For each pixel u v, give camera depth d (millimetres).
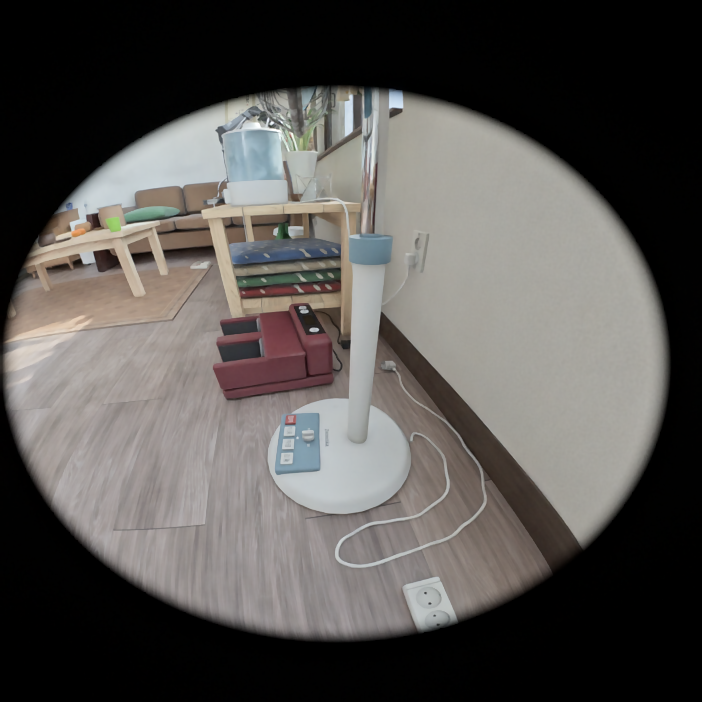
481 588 388
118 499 529
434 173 604
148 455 634
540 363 427
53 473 564
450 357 690
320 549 462
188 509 521
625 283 275
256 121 2363
